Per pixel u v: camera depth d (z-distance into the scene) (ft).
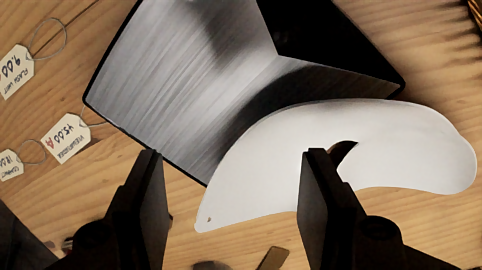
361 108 0.558
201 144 0.739
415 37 0.667
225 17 0.553
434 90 0.758
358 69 0.646
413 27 0.652
